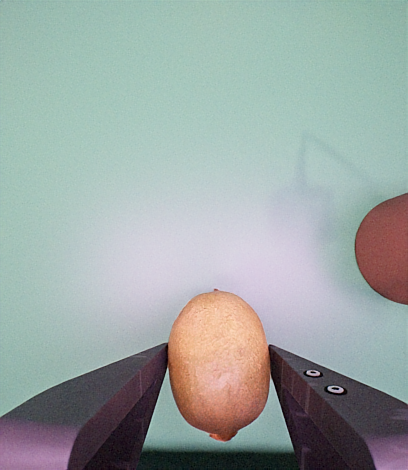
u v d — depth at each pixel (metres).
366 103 0.299
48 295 0.281
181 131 0.296
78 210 0.289
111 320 0.279
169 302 0.280
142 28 0.307
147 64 0.304
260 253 0.284
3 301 0.281
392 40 0.305
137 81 0.302
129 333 0.278
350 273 0.282
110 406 0.079
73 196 0.290
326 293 0.280
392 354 0.275
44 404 0.074
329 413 0.076
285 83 0.301
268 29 0.307
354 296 0.280
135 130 0.297
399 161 0.293
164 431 0.269
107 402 0.077
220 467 0.266
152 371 0.114
